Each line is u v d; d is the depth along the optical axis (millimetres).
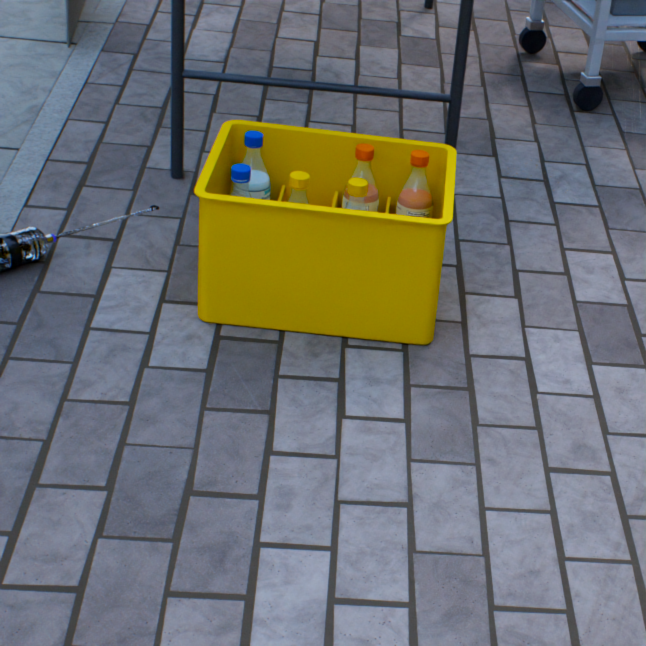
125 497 1886
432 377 2241
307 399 2143
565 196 2900
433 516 1939
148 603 1720
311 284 2252
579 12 3316
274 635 1703
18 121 2857
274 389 2156
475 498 1987
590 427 2181
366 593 1789
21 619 1666
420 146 2443
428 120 3149
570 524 1967
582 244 2721
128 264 2422
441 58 3505
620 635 1785
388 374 2232
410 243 2215
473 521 1942
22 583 1721
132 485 1909
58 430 1993
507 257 2629
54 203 2576
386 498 1959
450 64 3473
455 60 2648
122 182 2685
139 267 2418
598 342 2408
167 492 1907
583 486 2047
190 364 2183
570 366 2327
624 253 2711
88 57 3194
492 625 1770
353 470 2003
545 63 3575
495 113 3235
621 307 2525
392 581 1815
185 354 2205
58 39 3269
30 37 3256
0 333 2183
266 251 2219
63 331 2214
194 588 1753
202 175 2222
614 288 2583
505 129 3164
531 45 3599
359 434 2080
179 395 2106
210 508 1890
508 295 2509
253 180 2381
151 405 2074
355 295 2264
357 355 2267
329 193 2489
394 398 2177
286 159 2453
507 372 2287
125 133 2874
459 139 3079
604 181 2990
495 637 1753
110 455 1961
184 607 1721
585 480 2061
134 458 1959
